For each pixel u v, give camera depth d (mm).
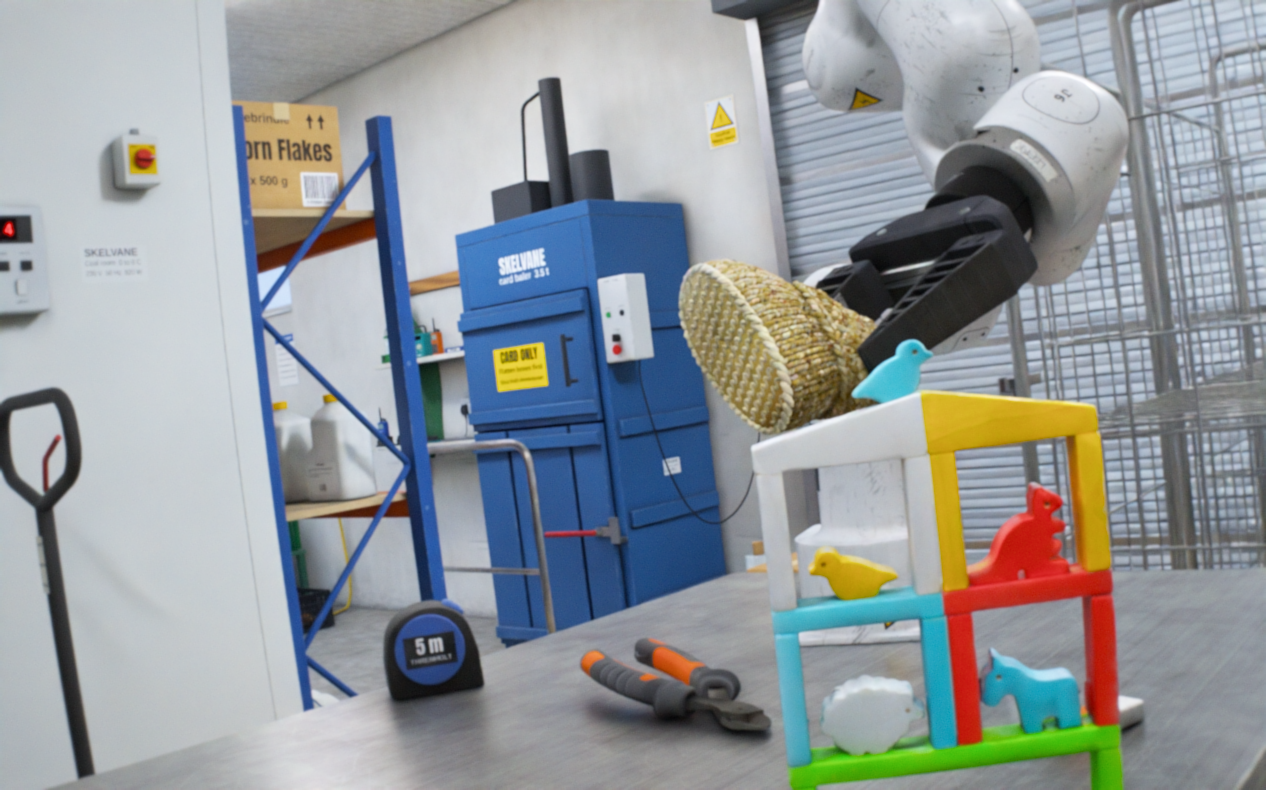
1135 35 3785
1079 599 930
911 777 595
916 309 537
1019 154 603
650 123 5197
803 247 4701
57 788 719
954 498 480
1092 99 632
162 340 2609
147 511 2543
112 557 2469
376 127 3229
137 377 2555
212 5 2767
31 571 2327
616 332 4619
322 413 3227
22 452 2338
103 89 2538
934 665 482
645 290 4646
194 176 2702
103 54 2542
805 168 4675
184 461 2625
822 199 4626
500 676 933
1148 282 2275
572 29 5451
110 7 2560
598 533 4683
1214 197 3657
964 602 480
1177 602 867
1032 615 903
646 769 665
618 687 795
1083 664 748
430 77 6119
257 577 2738
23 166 2385
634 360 4787
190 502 2626
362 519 6791
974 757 481
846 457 484
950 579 481
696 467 5016
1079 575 475
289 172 3157
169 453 2598
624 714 785
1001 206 561
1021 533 479
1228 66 3599
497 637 5135
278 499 2891
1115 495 3930
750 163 4876
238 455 2734
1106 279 3914
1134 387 3870
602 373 4682
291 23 5490
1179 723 605
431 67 6109
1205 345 3704
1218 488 3697
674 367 4968
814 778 488
